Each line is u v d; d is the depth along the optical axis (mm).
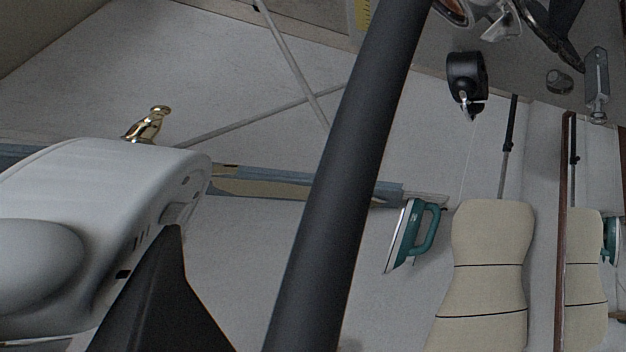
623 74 549
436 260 1258
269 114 1009
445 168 1450
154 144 106
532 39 459
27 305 70
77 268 75
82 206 79
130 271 89
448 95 1637
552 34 322
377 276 1127
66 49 948
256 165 1076
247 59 1201
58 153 82
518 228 1129
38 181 77
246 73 1179
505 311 955
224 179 821
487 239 1049
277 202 1063
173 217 98
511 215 1128
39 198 75
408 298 1149
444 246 1298
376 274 1128
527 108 1913
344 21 1377
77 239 75
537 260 1203
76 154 84
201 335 72
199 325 74
